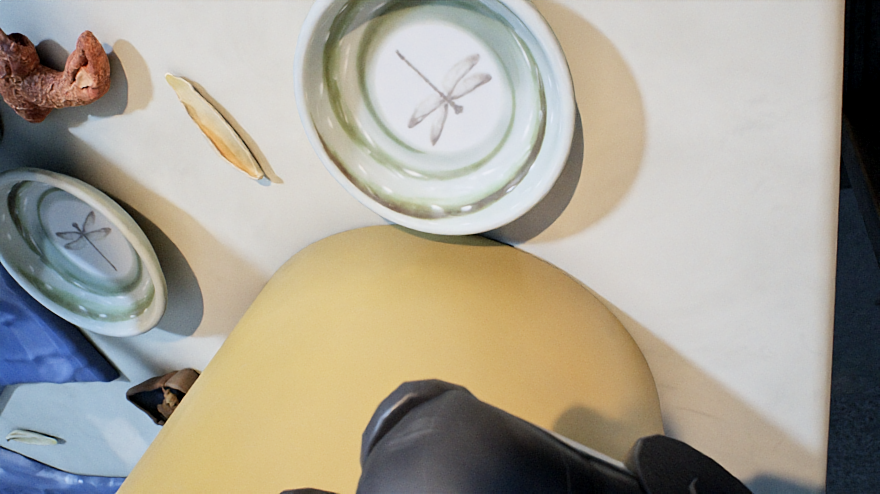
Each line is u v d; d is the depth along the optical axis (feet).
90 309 1.153
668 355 0.964
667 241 0.848
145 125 0.944
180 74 0.876
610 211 0.841
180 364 1.289
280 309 0.856
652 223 0.837
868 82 2.396
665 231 0.839
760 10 0.658
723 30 0.678
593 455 0.203
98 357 1.328
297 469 0.624
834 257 0.820
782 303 0.862
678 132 0.756
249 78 0.853
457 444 0.179
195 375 1.277
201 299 1.152
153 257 1.003
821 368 0.915
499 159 0.793
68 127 0.983
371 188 0.826
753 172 0.763
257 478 0.624
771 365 0.929
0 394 1.547
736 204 0.793
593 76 0.741
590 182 0.823
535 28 0.642
